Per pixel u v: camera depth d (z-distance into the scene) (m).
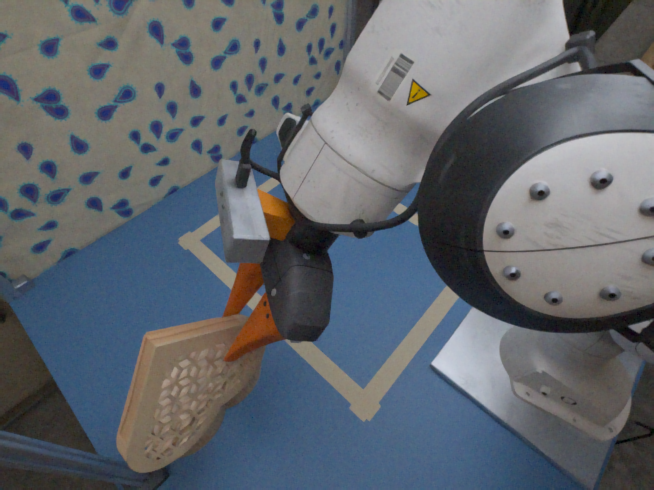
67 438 1.303
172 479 0.604
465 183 0.129
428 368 0.708
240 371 0.396
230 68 0.942
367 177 0.220
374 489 0.590
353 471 0.606
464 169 0.131
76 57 0.682
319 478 0.601
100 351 0.742
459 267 0.141
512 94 0.127
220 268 0.862
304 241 0.273
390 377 0.699
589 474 0.585
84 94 0.725
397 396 0.677
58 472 0.407
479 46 0.180
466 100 0.198
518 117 0.121
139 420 0.302
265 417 0.659
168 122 0.894
